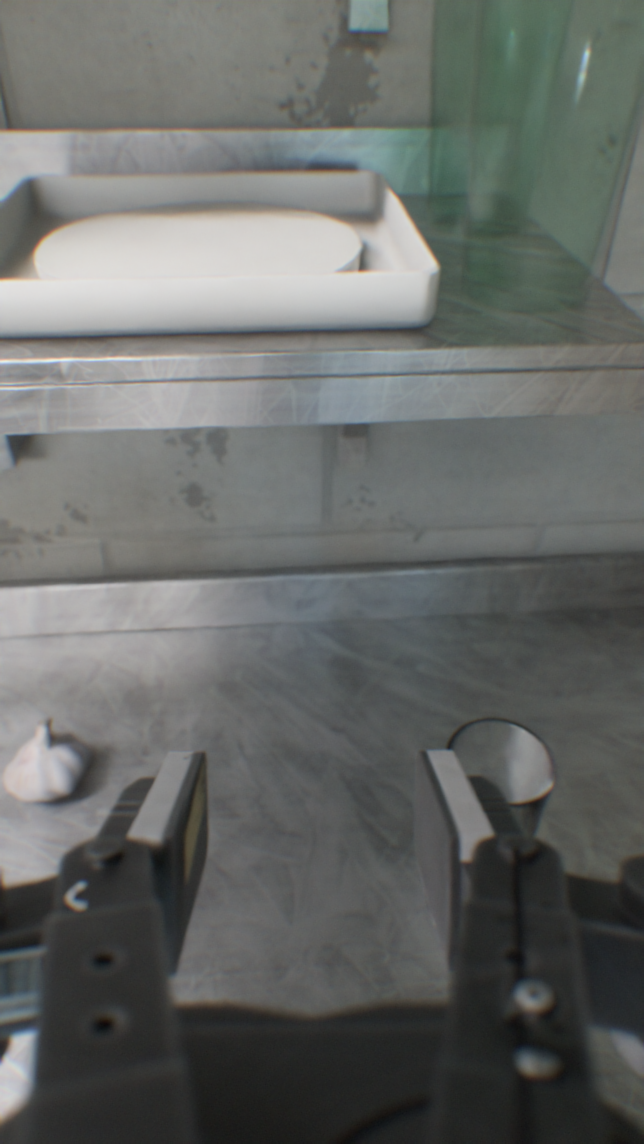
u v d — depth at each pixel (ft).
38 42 1.492
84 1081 0.197
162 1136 0.173
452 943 0.377
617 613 2.478
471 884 0.320
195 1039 0.239
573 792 1.948
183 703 2.177
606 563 2.371
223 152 1.616
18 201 1.386
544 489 2.246
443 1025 0.246
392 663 2.301
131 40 1.500
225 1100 0.216
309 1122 0.209
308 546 2.315
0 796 1.936
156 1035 0.214
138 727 2.109
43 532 2.210
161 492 2.154
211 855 1.809
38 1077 0.200
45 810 1.904
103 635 2.394
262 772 1.993
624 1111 1.411
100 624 2.376
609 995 0.320
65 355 1.013
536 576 2.382
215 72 1.543
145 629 2.403
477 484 2.218
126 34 1.494
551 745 2.063
